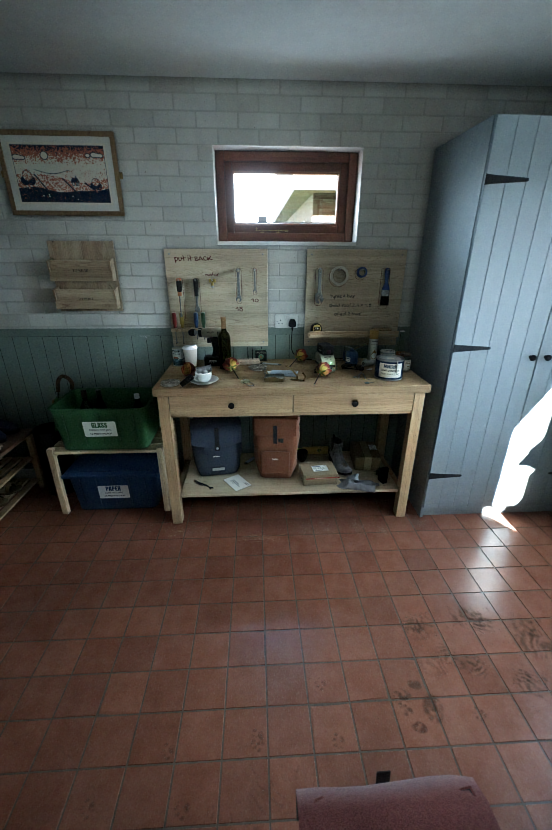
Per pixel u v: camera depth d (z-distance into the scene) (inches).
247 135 81.60
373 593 74.47
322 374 84.96
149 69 74.11
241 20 58.48
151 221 87.05
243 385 80.63
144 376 101.25
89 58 70.01
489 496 93.73
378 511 98.26
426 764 49.52
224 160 86.50
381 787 25.81
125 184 83.96
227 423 94.43
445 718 54.44
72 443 89.81
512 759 50.04
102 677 59.56
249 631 66.99
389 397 83.17
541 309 76.07
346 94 79.69
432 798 24.92
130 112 79.00
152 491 96.92
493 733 52.75
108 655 62.82
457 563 81.79
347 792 25.73
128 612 70.36
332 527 92.44
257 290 93.68
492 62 70.99
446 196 79.83
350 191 90.22
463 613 70.49
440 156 82.09
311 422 109.13
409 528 92.19
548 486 93.46
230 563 81.58
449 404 83.29
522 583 76.86
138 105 78.61
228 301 94.35
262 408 82.63
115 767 49.20
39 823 44.28
